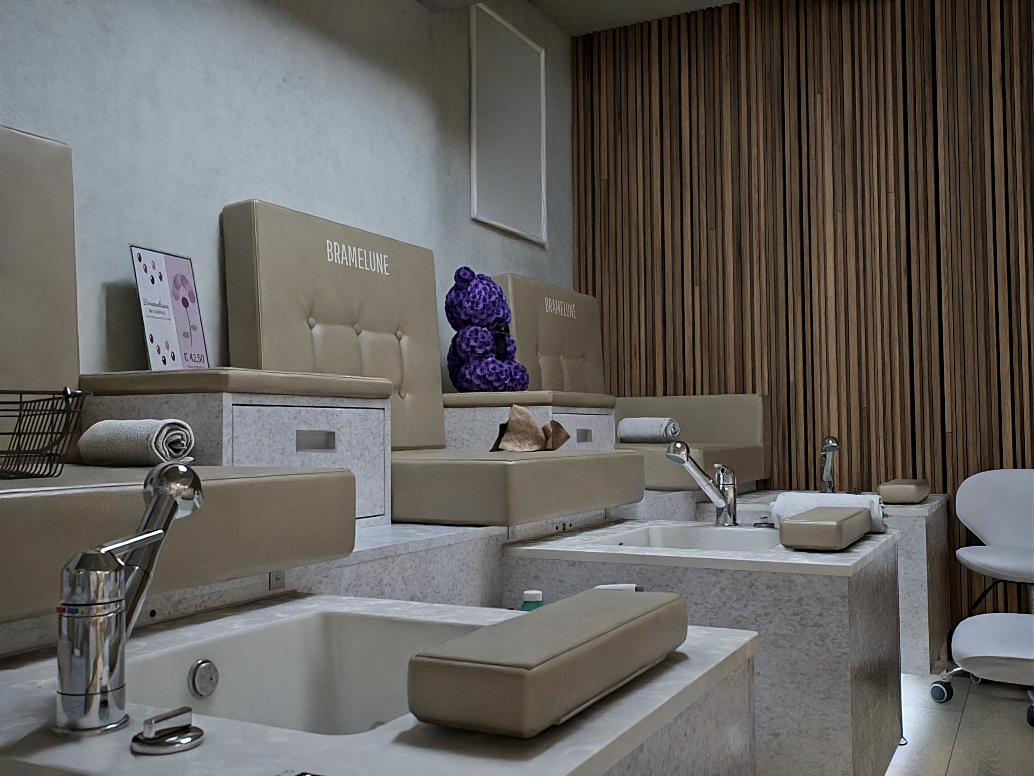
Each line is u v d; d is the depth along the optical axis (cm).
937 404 342.9
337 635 124.7
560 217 399.8
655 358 392.2
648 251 393.6
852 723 164.7
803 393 364.5
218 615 123.3
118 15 199.7
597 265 403.5
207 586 126.2
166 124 209.8
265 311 217.2
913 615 276.0
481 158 342.3
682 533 230.8
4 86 177.1
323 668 124.0
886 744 198.4
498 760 68.1
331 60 260.0
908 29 351.7
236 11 229.4
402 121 288.5
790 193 369.0
